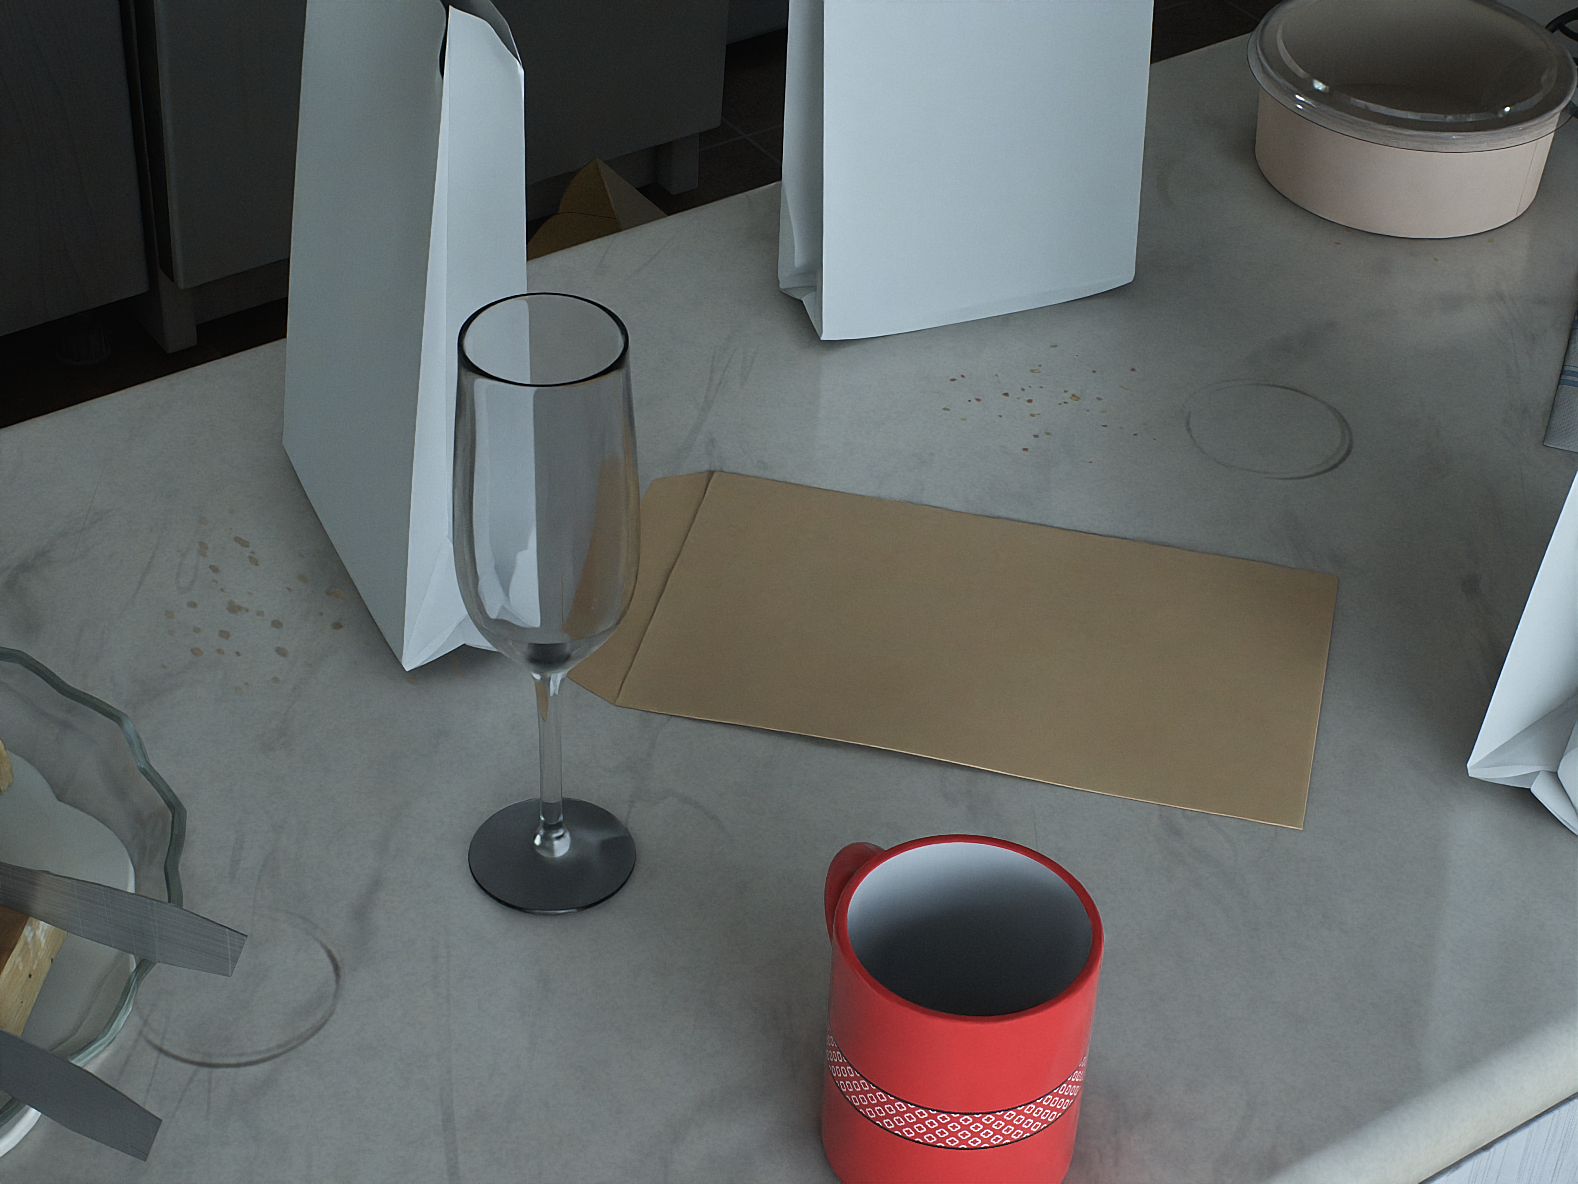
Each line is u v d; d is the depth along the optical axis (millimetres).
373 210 1078
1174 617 1161
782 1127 952
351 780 1072
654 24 2884
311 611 1146
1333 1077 978
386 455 1088
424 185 1010
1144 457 1246
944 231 1290
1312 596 1175
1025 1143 902
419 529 1086
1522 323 1338
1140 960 1017
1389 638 1158
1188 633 1154
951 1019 863
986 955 950
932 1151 897
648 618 1150
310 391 1167
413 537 1082
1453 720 1121
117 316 2915
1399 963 1020
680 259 1352
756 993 998
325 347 1142
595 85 2887
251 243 2759
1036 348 1306
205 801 1060
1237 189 1420
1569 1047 998
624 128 2943
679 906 1028
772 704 1110
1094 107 1286
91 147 2646
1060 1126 911
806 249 1303
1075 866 1052
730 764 1086
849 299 1289
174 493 1201
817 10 1248
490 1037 978
